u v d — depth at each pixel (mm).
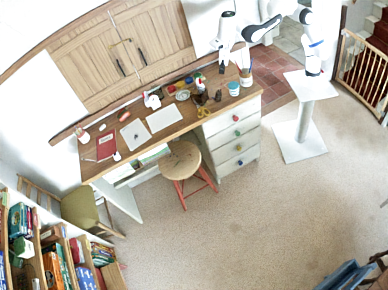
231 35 1009
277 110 2359
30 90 1132
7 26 796
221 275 1557
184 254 1727
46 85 1172
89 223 1593
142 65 1368
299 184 1832
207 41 1467
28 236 941
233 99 1347
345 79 2233
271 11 954
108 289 1451
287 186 1854
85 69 1210
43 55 1039
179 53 1407
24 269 839
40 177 1621
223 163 1769
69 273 1067
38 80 1121
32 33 915
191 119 1330
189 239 1796
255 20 2790
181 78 1582
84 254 1408
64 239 1213
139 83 1452
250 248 1632
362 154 1791
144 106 1499
